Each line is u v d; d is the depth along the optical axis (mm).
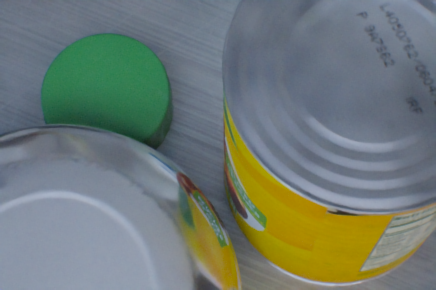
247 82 276
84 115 361
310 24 280
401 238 302
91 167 322
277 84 275
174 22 390
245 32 279
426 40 278
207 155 375
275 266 362
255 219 328
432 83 275
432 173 268
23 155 324
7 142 326
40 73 385
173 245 314
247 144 270
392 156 269
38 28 390
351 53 277
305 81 275
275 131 272
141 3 392
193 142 377
